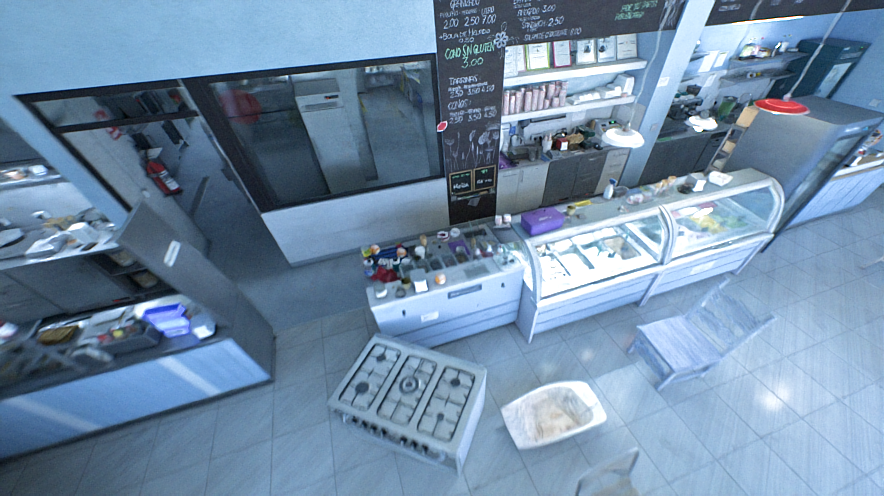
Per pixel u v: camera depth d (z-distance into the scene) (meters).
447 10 2.950
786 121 3.173
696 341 2.877
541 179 4.733
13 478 2.606
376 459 2.642
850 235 4.531
